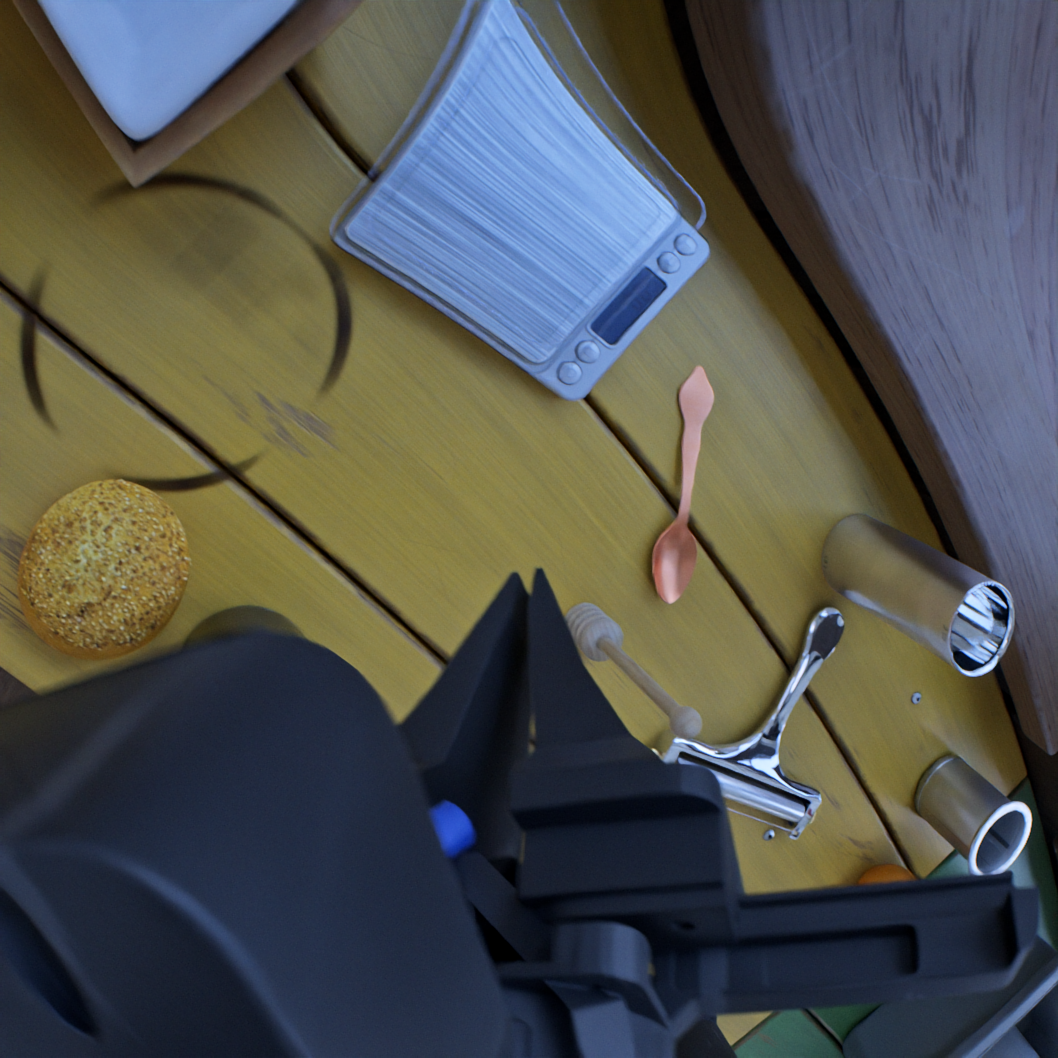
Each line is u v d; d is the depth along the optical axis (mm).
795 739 472
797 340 330
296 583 345
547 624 164
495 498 347
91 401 271
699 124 261
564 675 152
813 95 228
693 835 115
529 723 184
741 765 453
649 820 119
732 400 344
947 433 324
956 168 253
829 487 382
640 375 328
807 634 425
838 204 250
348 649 370
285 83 224
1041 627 411
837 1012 652
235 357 280
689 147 265
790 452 366
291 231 254
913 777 520
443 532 350
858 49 226
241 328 273
